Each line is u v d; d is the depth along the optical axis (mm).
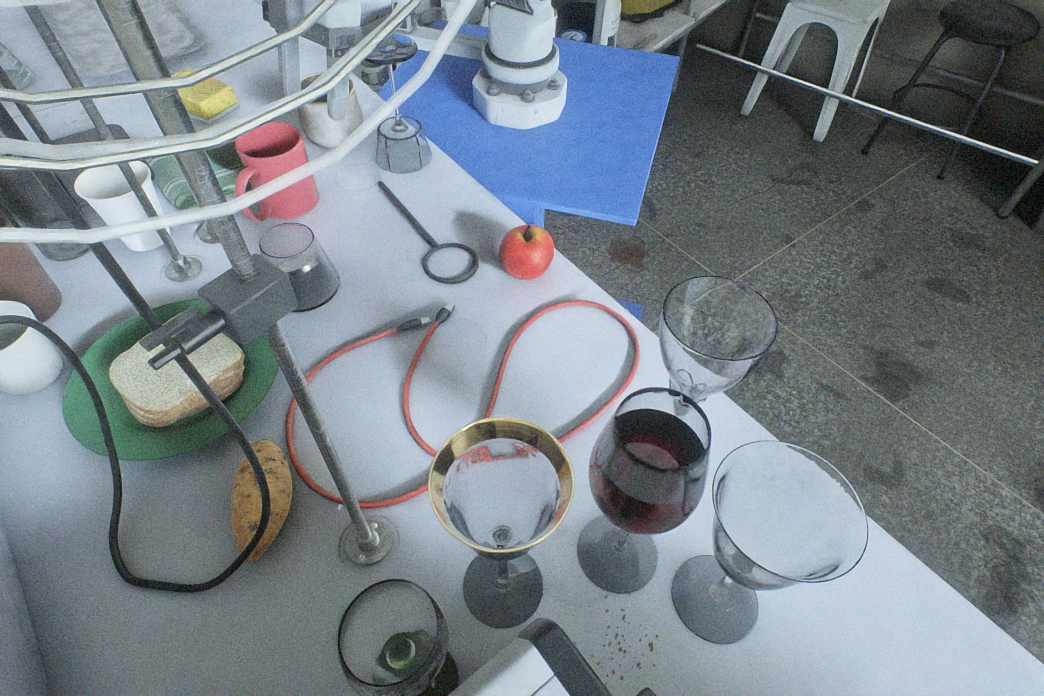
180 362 395
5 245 667
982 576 1477
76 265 798
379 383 693
